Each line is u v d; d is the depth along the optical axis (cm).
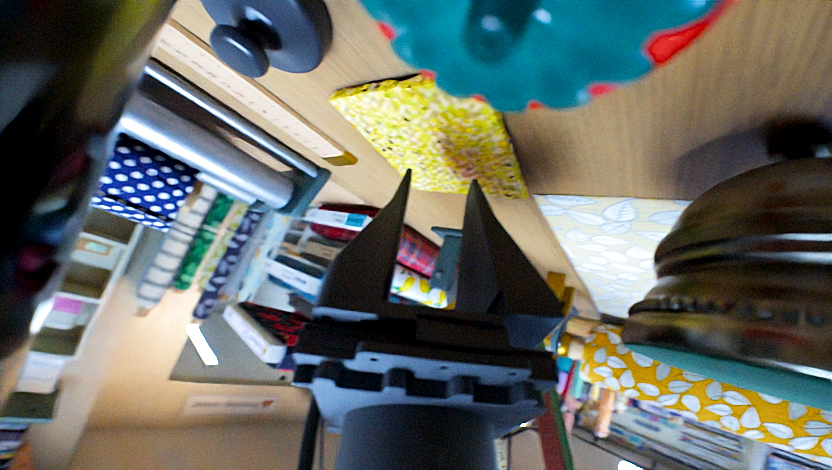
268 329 35.3
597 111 12.1
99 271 126.7
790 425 32.5
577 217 21.9
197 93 22.5
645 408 276.5
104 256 117.2
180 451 180.8
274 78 18.1
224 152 26.6
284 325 37.2
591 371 50.0
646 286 31.2
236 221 154.4
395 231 11.0
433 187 23.7
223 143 26.8
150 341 187.1
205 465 178.3
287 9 10.8
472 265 13.0
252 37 11.2
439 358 7.8
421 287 47.2
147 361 186.6
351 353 8.2
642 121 11.6
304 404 283.5
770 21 6.7
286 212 32.4
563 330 59.5
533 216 24.7
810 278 5.7
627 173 15.1
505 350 8.4
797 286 5.7
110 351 138.4
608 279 33.8
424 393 8.5
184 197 26.6
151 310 186.1
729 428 37.7
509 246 11.4
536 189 20.2
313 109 20.3
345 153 24.9
